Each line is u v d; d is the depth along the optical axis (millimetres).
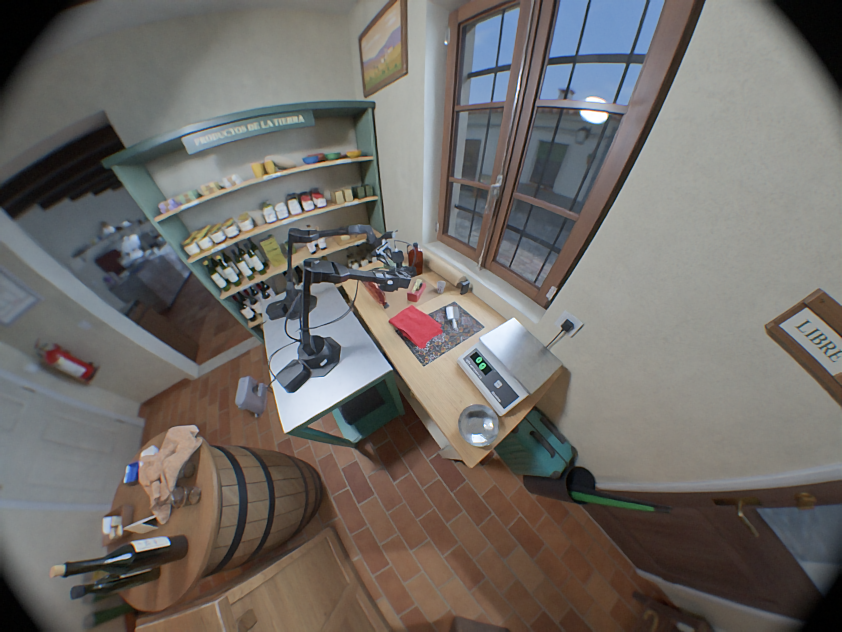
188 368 1381
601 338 514
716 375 236
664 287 305
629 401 481
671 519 360
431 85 520
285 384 594
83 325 507
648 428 432
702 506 257
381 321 862
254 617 192
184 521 259
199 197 669
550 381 661
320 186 1194
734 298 177
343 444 987
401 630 490
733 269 165
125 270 1493
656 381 386
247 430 1200
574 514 850
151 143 327
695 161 150
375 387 1270
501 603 568
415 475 1101
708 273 211
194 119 474
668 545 360
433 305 933
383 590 638
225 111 543
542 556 717
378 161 1098
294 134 845
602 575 560
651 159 212
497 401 576
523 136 458
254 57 426
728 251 164
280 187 1032
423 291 1005
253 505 461
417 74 496
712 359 241
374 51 524
